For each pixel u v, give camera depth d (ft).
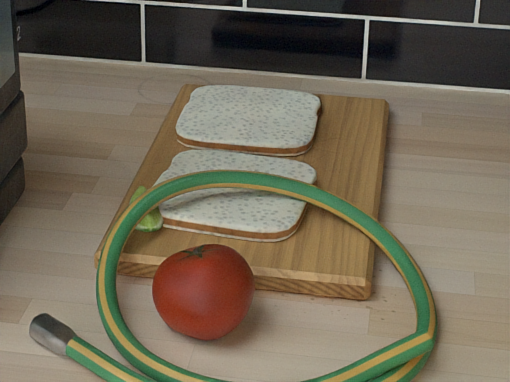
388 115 3.386
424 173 3.054
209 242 2.608
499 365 2.304
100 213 2.838
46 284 2.548
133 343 2.281
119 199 2.904
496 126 3.327
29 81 3.581
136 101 3.454
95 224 2.789
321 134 3.129
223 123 3.093
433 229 2.789
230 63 3.653
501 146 3.208
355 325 2.423
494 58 3.501
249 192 2.747
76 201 2.892
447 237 2.755
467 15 3.461
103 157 3.115
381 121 3.210
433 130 3.297
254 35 3.601
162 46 3.668
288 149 2.991
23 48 3.754
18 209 2.851
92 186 2.964
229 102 3.214
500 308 2.487
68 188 2.953
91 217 2.820
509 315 2.463
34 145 3.175
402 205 2.895
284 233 2.609
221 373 2.269
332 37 3.560
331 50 3.578
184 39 3.646
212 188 2.765
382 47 3.547
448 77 3.551
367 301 2.504
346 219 2.654
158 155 3.001
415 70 3.559
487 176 3.044
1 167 2.697
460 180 3.021
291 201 2.705
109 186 2.966
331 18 3.536
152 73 3.653
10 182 2.769
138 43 3.678
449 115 3.392
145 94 3.502
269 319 2.438
